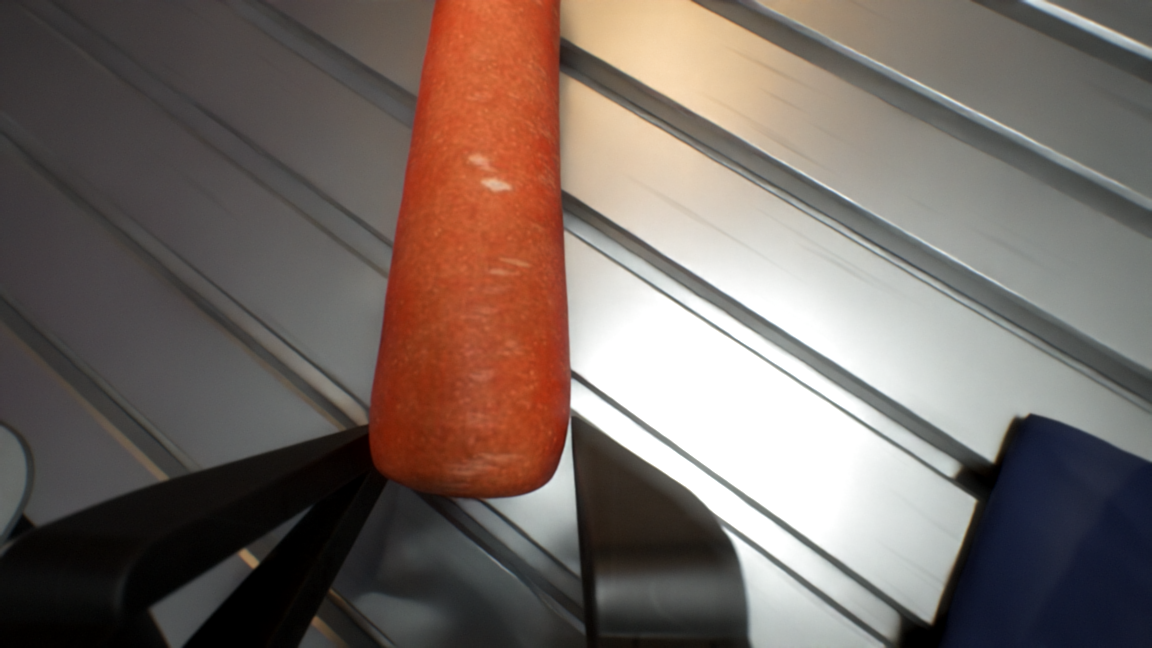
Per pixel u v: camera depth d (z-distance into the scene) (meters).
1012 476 0.131
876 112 0.160
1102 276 0.144
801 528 0.139
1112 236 0.146
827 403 0.145
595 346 0.154
